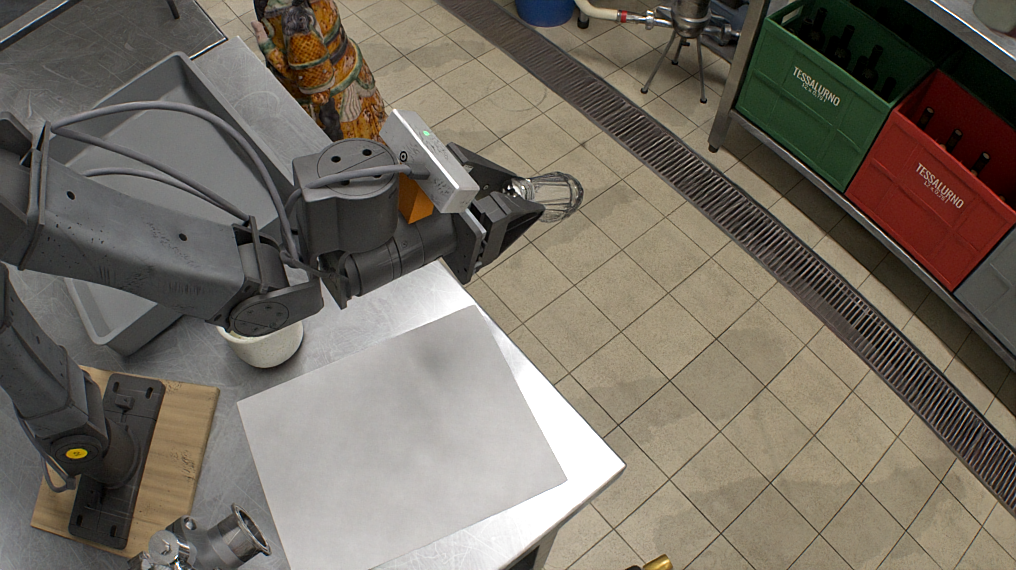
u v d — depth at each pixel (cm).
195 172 82.6
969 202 132.2
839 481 147.2
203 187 44.4
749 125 181.7
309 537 59.1
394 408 66.0
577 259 181.7
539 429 64.7
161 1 107.0
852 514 142.6
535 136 205.5
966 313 148.1
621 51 226.9
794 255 188.7
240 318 46.5
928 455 148.8
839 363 163.7
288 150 84.4
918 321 169.3
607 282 177.8
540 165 199.3
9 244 30.5
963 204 134.0
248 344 62.3
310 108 175.0
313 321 71.3
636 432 156.1
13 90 97.1
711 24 226.9
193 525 45.1
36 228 31.0
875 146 148.5
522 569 121.6
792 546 139.7
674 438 155.0
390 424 65.1
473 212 53.5
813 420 155.8
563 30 233.2
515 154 201.7
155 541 39.7
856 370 162.4
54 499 59.0
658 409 159.0
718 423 156.6
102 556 57.1
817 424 155.2
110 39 102.0
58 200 33.3
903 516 141.1
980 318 145.0
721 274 178.5
